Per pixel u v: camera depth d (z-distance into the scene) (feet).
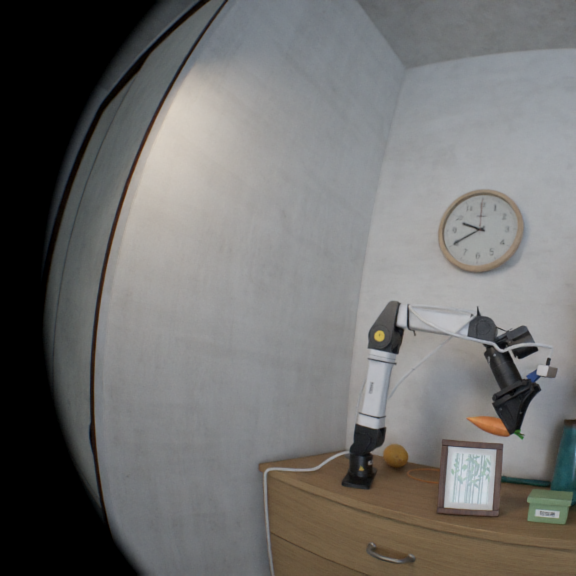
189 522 2.039
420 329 3.252
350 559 2.464
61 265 3.021
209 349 2.532
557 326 3.921
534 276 4.088
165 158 1.976
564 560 2.086
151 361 1.978
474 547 2.260
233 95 2.482
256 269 3.037
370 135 4.612
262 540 2.787
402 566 2.352
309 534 2.599
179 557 1.814
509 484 3.458
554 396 3.789
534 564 2.130
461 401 4.036
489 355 3.139
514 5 3.906
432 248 4.479
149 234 1.944
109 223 2.051
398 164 4.875
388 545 2.414
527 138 4.439
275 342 3.283
